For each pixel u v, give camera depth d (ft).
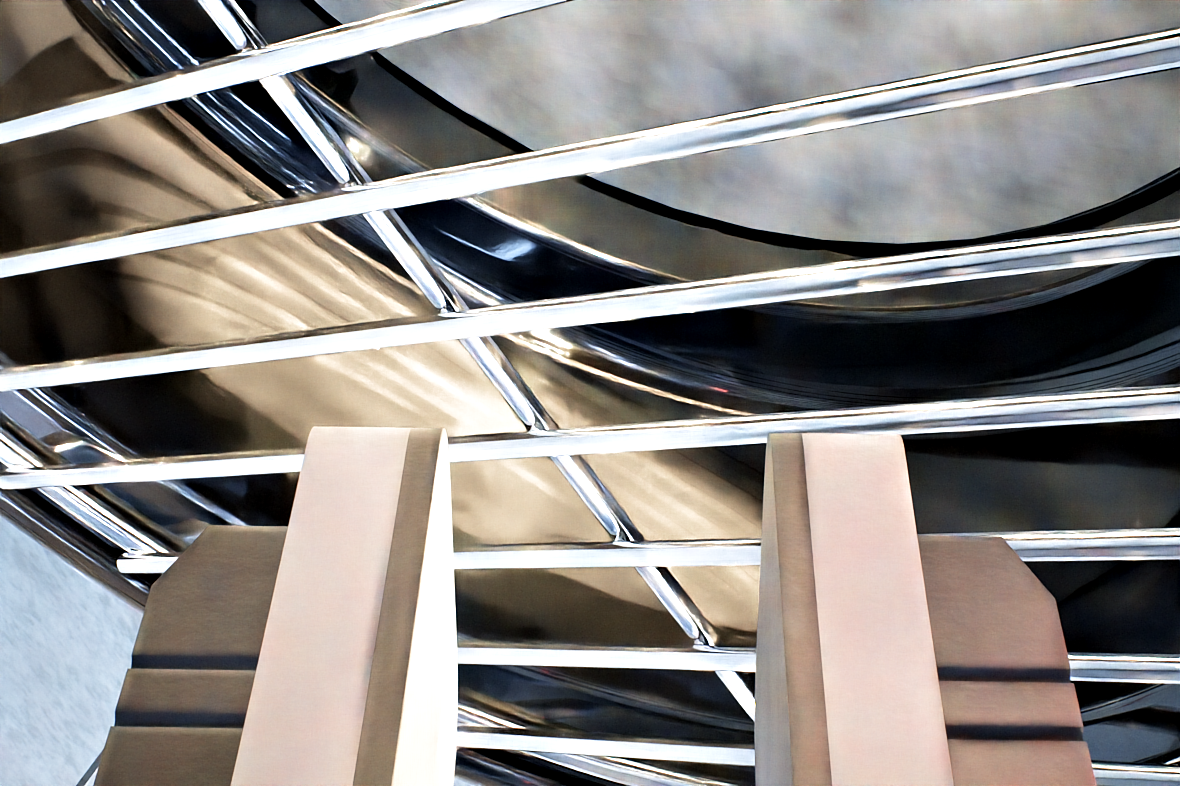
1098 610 0.910
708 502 1.101
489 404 1.154
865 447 0.394
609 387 1.155
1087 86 0.956
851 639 0.352
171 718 0.359
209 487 1.119
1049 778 0.347
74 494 1.114
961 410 0.721
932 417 0.728
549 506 1.120
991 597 0.382
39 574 3.205
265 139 1.184
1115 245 0.635
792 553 0.370
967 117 1.001
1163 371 0.981
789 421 0.769
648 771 1.031
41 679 3.210
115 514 1.118
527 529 1.114
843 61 1.013
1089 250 0.640
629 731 1.047
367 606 0.358
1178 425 0.951
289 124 1.172
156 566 1.089
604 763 1.042
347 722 0.336
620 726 1.049
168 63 1.173
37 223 1.130
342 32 0.735
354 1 1.147
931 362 1.062
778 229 1.115
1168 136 0.954
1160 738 0.845
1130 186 0.984
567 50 1.096
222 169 1.178
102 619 3.283
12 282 1.118
